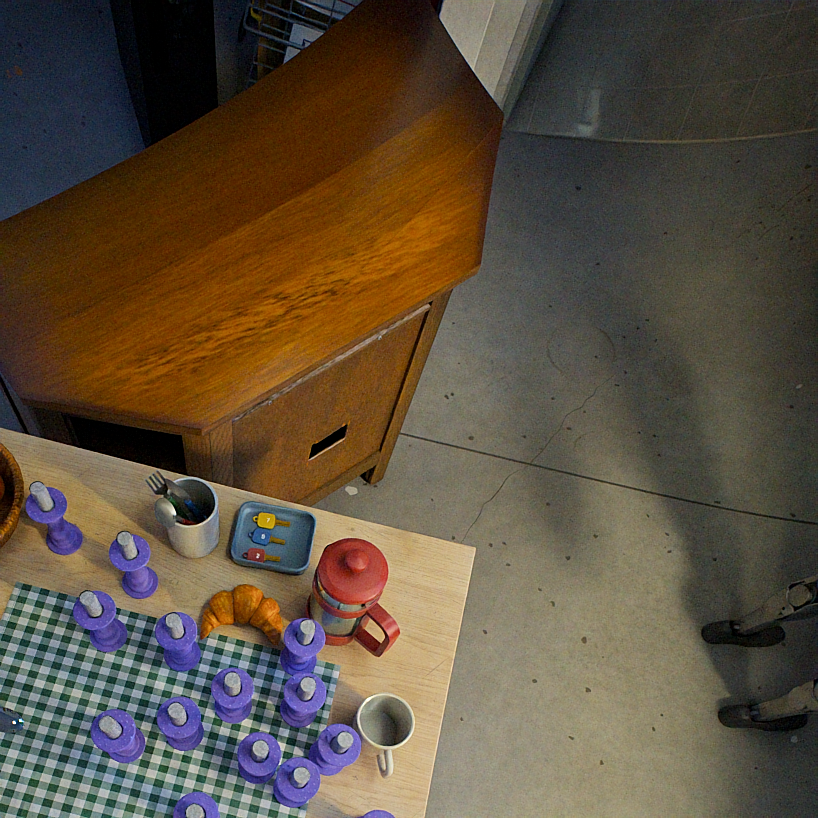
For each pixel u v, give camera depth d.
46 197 2.230
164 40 2.237
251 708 1.024
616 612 1.904
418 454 2.023
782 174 2.309
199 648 1.047
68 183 2.249
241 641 1.057
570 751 1.788
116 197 1.303
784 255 2.241
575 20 2.446
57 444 1.142
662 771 1.783
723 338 2.168
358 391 1.477
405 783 1.005
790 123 2.341
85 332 1.218
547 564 1.937
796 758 1.806
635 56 2.414
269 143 1.352
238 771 1.000
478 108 1.385
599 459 2.040
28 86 2.327
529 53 2.221
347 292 1.264
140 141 2.306
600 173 2.327
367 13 1.427
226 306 1.245
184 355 1.212
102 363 1.201
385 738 1.017
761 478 2.037
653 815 1.750
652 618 1.903
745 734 1.819
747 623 1.801
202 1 1.891
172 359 1.209
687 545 1.970
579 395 2.101
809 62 2.381
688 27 2.428
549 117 2.371
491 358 2.127
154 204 1.302
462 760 1.770
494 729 1.797
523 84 2.353
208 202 1.309
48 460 1.133
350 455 1.733
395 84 1.394
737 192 2.300
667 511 1.999
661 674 1.857
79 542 1.090
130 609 1.066
